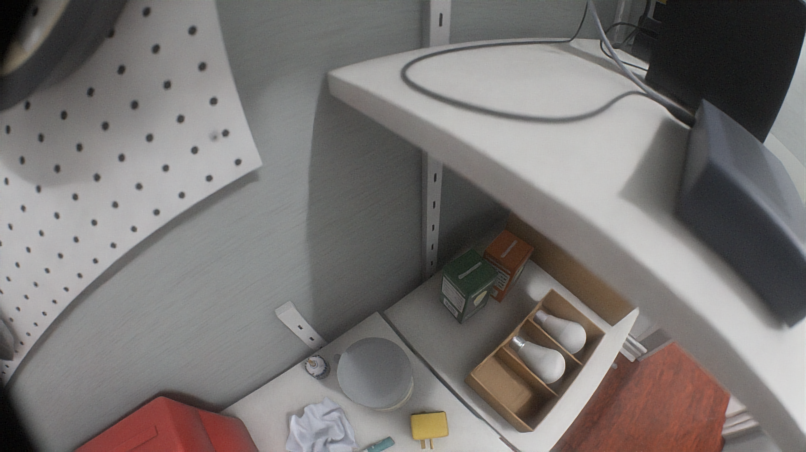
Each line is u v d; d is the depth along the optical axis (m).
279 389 0.366
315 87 0.201
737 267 0.065
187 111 0.123
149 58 0.084
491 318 0.493
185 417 0.188
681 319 0.067
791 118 0.250
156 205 0.134
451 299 0.464
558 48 0.287
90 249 0.096
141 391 0.188
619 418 0.926
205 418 0.226
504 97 0.151
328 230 0.309
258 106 0.176
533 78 0.183
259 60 0.155
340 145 0.255
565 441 0.897
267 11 0.134
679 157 0.125
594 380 0.398
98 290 0.120
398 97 0.146
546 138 0.121
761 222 0.051
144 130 0.105
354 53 0.204
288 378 0.382
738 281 0.065
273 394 0.359
